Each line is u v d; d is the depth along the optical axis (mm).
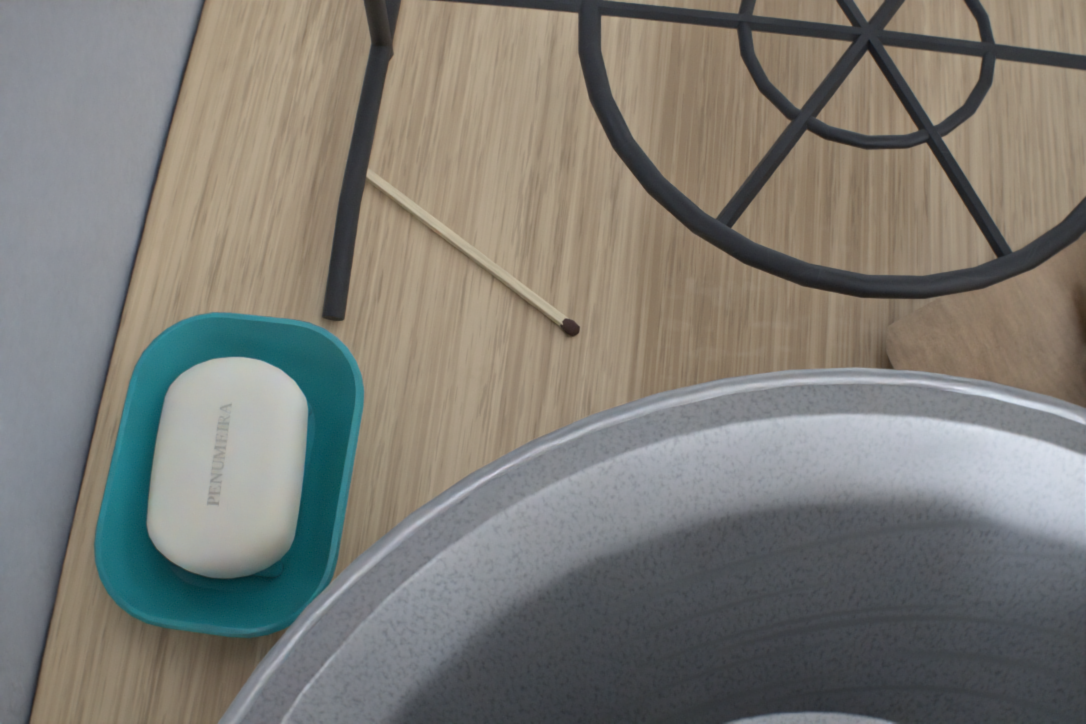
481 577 315
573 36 473
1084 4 480
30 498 380
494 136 457
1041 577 335
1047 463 322
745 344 428
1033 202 448
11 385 361
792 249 441
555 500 318
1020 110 462
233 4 479
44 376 383
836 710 379
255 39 473
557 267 438
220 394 388
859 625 358
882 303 434
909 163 454
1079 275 432
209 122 460
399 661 309
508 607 320
